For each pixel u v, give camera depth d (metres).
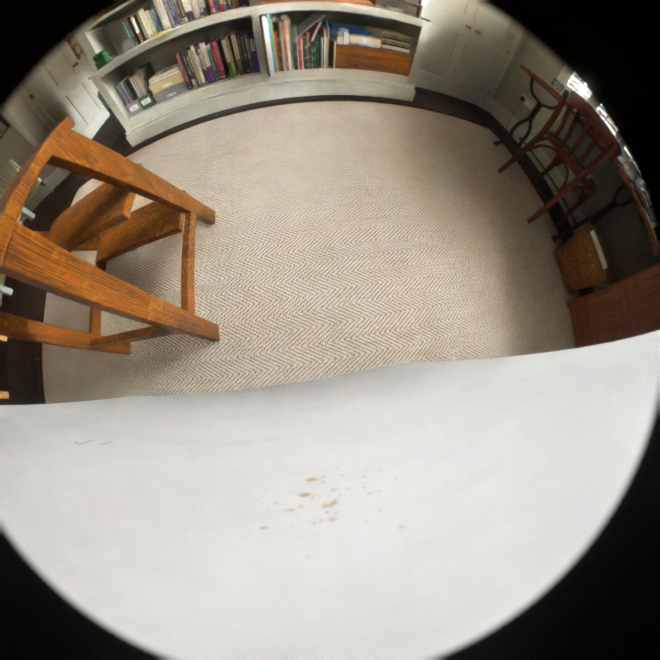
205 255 0.721
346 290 0.677
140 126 0.826
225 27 0.478
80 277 0.183
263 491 0.074
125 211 0.292
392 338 0.644
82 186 0.915
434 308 0.656
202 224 0.748
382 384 0.307
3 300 0.823
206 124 0.904
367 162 0.783
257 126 0.864
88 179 0.923
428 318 0.651
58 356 0.676
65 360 0.670
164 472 0.088
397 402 0.185
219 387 0.636
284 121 0.865
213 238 0.732
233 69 0.708
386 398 0.212
